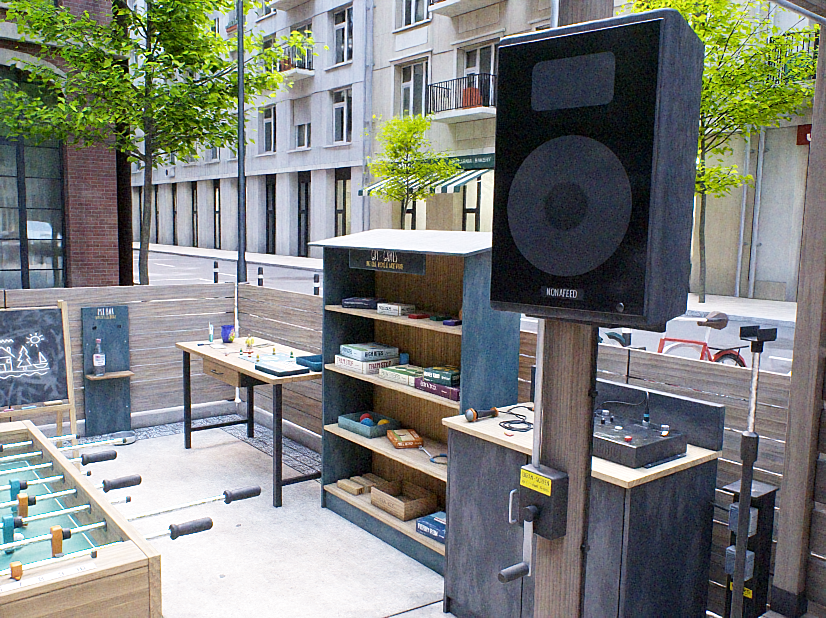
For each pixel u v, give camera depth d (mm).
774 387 2701
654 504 2461
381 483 4220
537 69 1269
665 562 2544
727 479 2866
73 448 2600
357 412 4279
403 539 3707
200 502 2120
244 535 3887
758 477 2768
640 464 2472
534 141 1283
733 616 1579
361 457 4420
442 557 3470
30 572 1605
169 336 5931
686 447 2646
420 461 3613
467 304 3221
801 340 2324
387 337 4273
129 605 1673
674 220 1223
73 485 2212
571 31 1227
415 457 3674
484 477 2901
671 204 1193
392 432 3965
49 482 2281
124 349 5683
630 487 2344
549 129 1261
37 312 4635
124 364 5695
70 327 5454
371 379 3822
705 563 2723
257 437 5668
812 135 2264
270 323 5811
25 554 1952
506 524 2818
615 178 1188
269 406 5904
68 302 5426
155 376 5897
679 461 2548
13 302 5198
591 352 1567
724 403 2859
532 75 1276
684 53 1187
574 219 1243
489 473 2877
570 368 1536
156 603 1713
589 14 1450
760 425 2752
